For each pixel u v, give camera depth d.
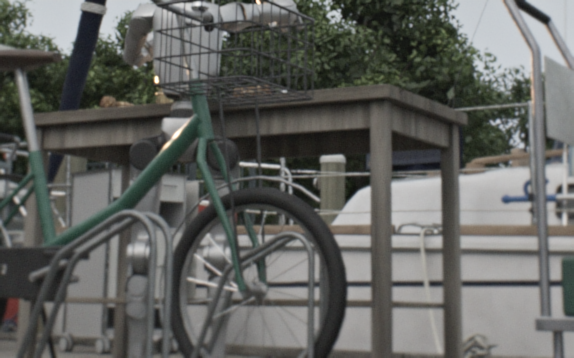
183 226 6.061
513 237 5.408
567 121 2.897
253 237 3.003
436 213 6.363
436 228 5.742
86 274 5.903
